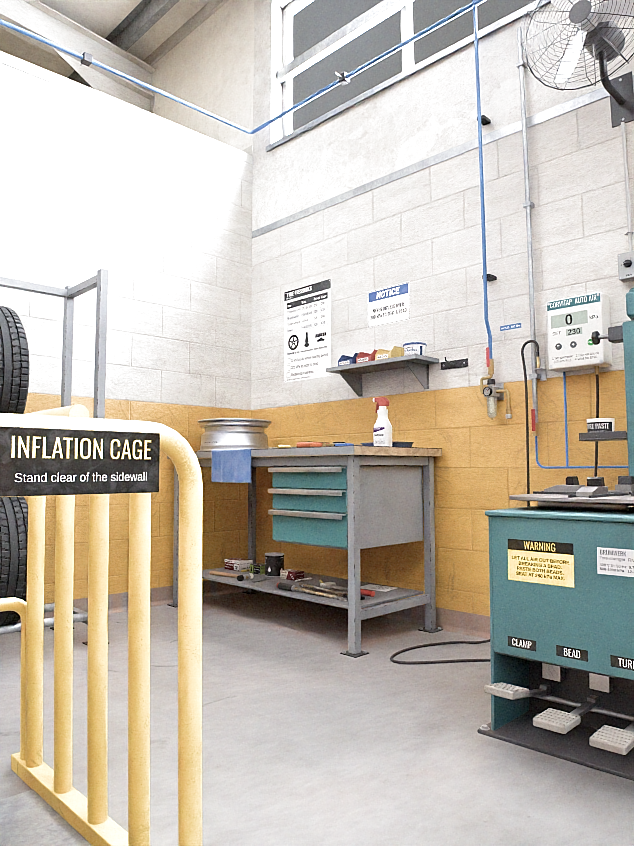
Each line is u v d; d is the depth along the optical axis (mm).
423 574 3261
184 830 1074
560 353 2695
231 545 4151
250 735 1885
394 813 1442
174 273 3958
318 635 3045
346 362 3493
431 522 3149
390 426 2955
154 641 2934
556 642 1752
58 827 1363
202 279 4106
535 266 2902
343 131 3831
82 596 3428
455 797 1510
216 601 3840
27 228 3325
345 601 2910
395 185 3520
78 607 3408
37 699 1593
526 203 2898
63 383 3231
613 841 1306
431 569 3128
